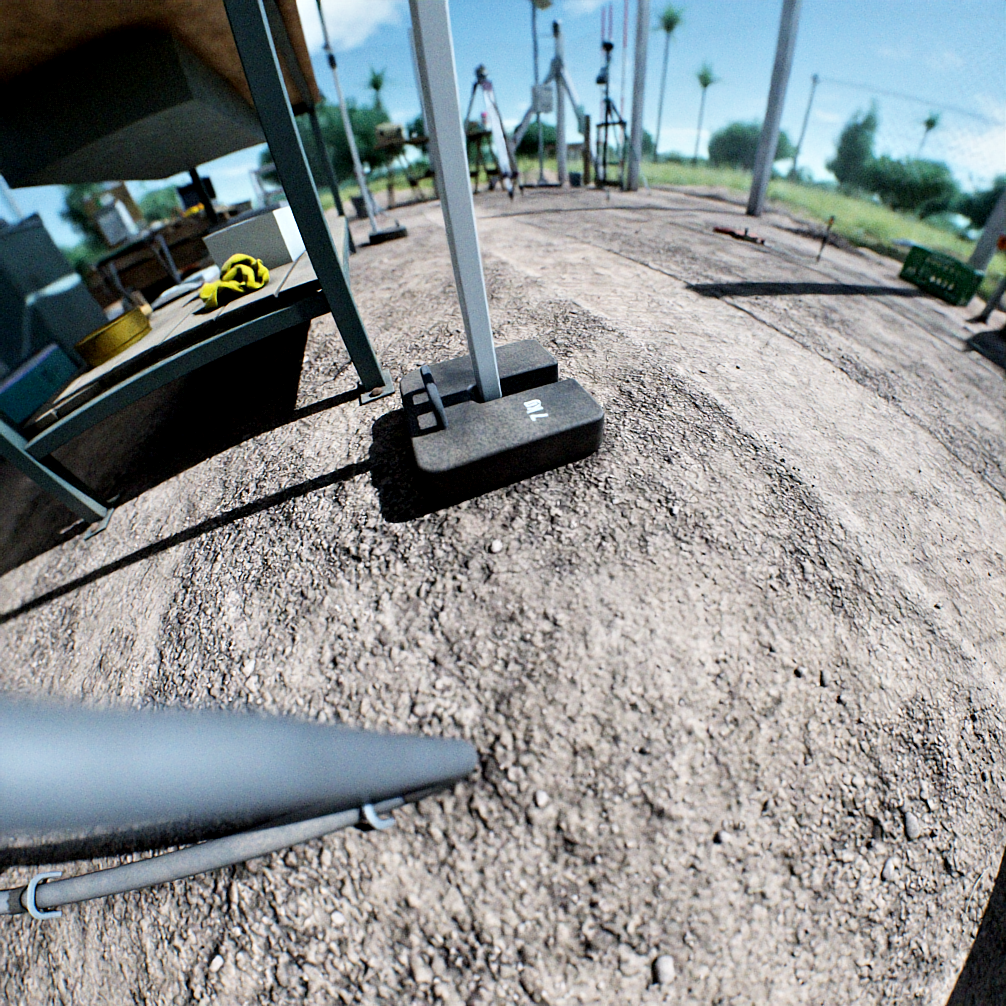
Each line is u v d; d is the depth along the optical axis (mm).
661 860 193
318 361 684
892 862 161
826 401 540
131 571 344
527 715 266
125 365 331
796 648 287
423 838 204
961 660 252
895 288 1229
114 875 123
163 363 348
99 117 234
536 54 2721
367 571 352
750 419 500
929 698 237
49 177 254
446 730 257
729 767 231
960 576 313
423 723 260
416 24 143
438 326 744
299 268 516
